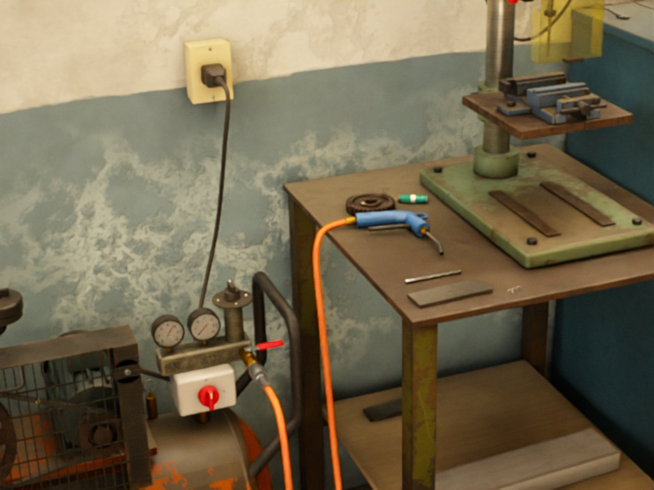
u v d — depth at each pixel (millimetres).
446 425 2253
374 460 2154
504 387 2373
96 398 1880
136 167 2065
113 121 2019
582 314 2395
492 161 2054
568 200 1958
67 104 1979
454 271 1790
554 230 1848
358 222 1947
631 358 2246
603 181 2124
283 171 2168
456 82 2224
